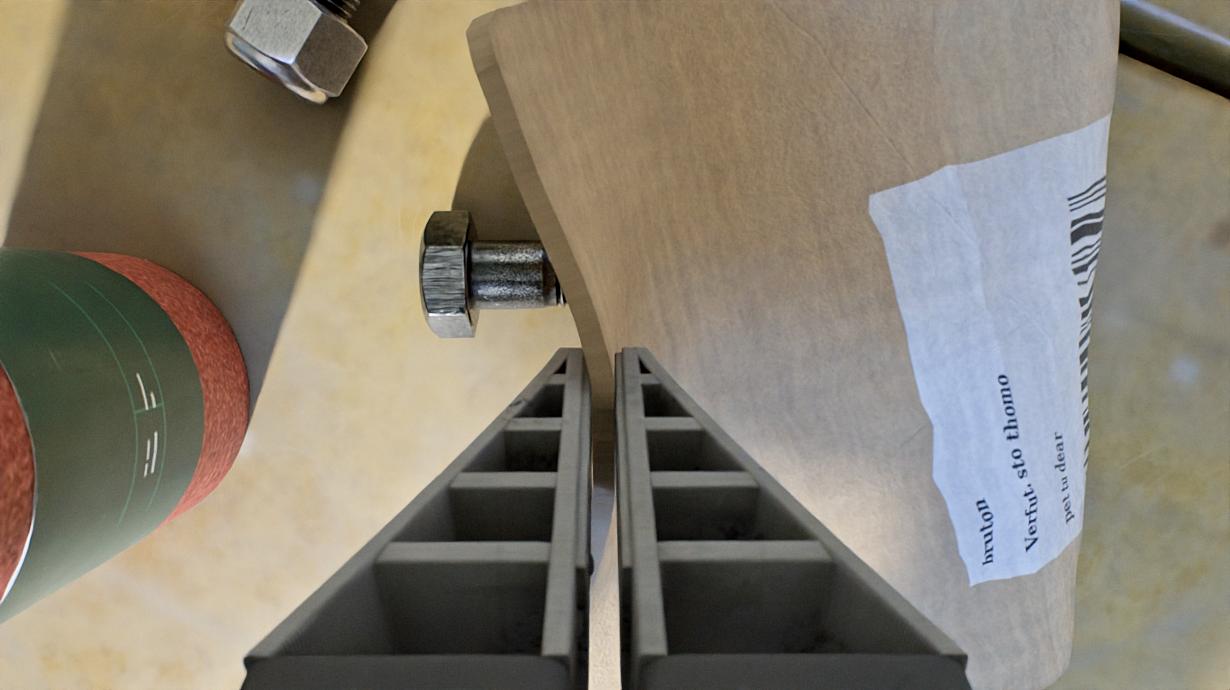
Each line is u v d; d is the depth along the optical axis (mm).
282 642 74
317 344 183
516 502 98
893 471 156
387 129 179
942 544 158
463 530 100
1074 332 151
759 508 98
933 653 73
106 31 176
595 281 119
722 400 155
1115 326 184
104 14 176
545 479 98
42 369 118
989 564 158
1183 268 183
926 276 149
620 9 134
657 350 148
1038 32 139
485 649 91
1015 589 160
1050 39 140
